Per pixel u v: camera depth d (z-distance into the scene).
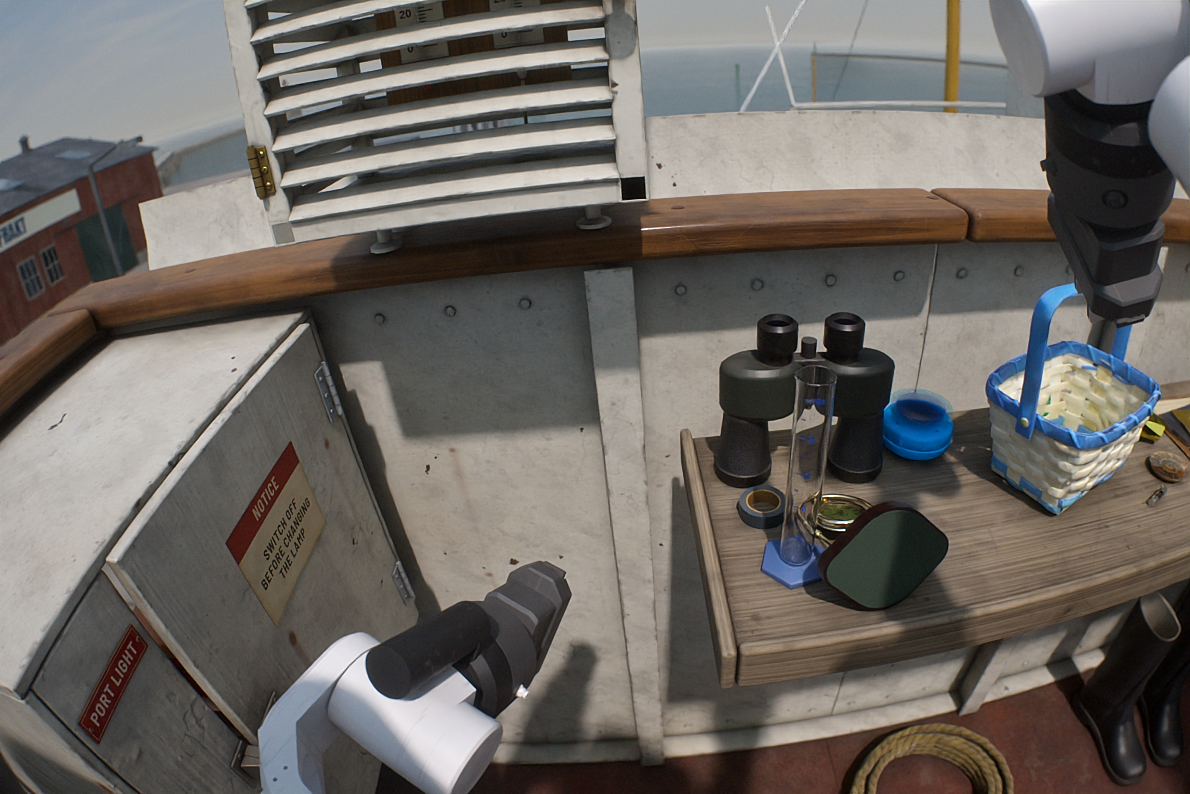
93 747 0.262
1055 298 0.458
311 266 0.611
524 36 0.572
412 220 0.473
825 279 0.702
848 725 1.170
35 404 0.519
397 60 0.579
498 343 0.736
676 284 0.704
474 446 0.810
